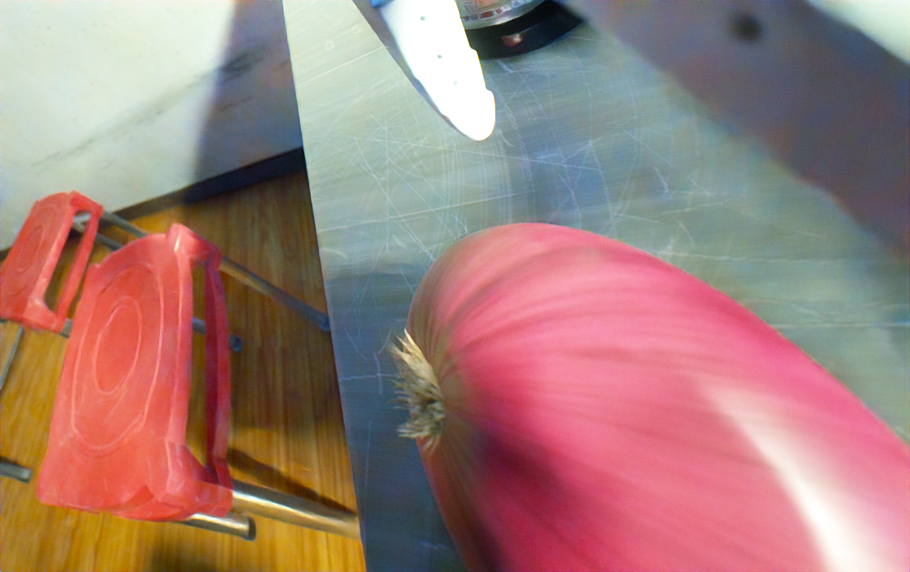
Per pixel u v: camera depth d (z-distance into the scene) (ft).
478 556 0.202
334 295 0.498
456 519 0.216
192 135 3.462
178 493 1.291
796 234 0.288
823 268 0.273
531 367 0.203
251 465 2.335
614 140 0.394
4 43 3.110
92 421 1.676
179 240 1.979
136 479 1.371
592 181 0.387
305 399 2.341
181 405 1.462
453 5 0.268
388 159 0.558
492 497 0.196
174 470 1.312
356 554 1.812
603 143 0.399
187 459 1.374
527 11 0.495
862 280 0.260
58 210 3.316
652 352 0.183
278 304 2.827
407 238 0.477
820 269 0.273
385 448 0.378
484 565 0.198
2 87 3.526
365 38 0.742
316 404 2.285
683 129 0.363
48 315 2.740
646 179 0.361
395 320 0.435
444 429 0.231
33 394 4.204
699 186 0.336
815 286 0.271
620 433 0.175
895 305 0.248
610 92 0.420
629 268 0.218
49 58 3.128
